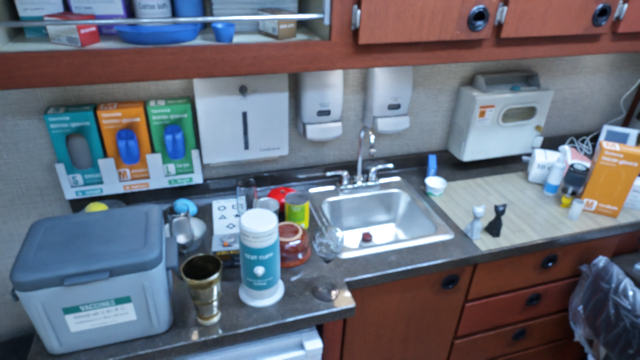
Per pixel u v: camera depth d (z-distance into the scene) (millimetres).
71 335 906
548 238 1336
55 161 1295
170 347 956
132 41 984
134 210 998
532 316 1555
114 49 908
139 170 1311
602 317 1323
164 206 1422
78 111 1181
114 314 909
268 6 1143
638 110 1903
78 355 929
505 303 1458
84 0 1018
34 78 888
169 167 1335
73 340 915
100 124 1208
